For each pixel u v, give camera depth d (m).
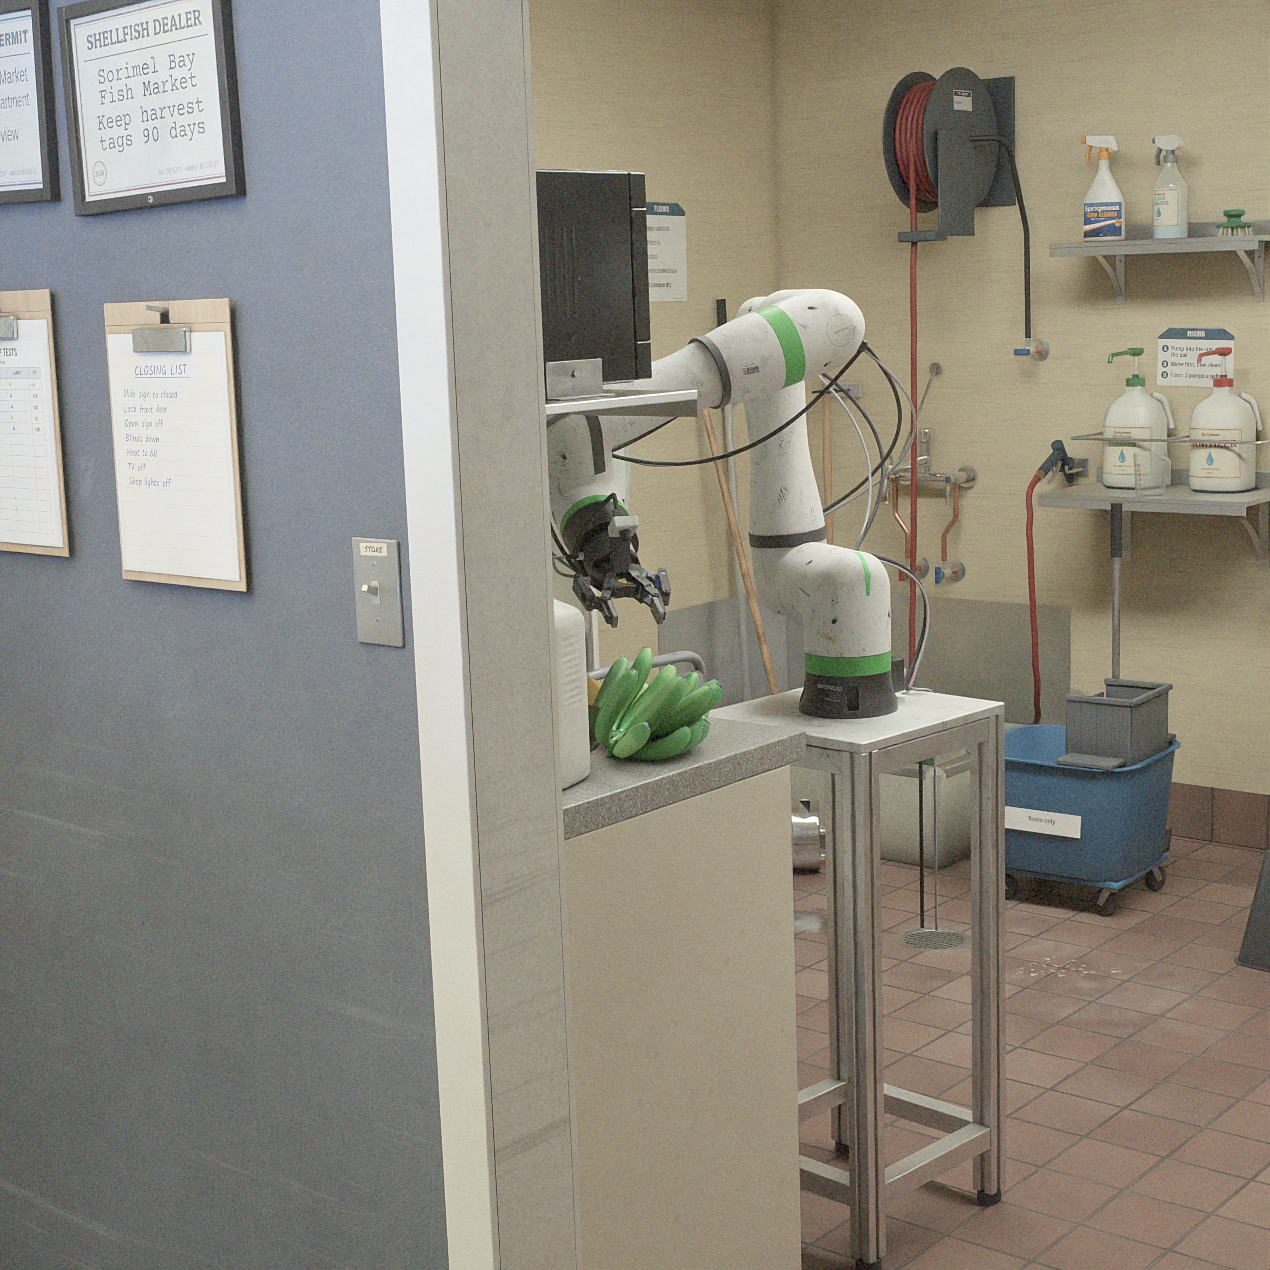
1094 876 4.765
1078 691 5.588
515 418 2.114
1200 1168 3.440
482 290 2.062
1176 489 5.185
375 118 2.061
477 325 2.060
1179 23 5.111
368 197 2.085
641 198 2.505
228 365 2.248
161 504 2.358
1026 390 5.551
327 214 2.128
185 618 2.391
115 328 2.372
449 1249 2.236
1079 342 5.427
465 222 2.035
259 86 2.167
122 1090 2.631
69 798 2.607
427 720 2.129
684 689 2.585
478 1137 2.177
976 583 5.747
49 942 2.690
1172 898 4.925
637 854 2.500
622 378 2.506
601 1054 2.478
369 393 2.128
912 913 4.888
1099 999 4.262
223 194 2.207
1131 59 5.209
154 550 2.379
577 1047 2.443
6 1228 2.881
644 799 2.502
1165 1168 3.446
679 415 2.555
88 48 2.336
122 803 2.532
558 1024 2.244
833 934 3.495
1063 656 5.599
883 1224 3.121
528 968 2.199
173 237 2.299
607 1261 2.520
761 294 5.970
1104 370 5.392
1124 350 5.346
